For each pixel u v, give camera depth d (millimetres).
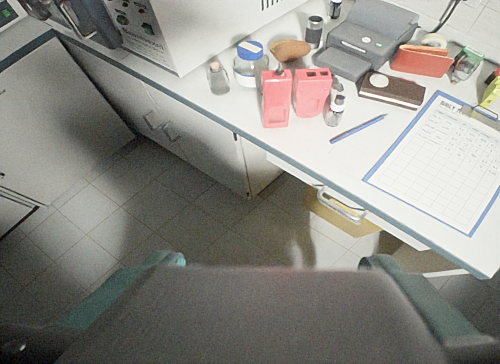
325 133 705
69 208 1587
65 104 1183
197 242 1504
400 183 652
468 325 74
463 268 616
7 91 955
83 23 689
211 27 691
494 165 658
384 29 702
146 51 735
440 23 767
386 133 700
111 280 105
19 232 1548
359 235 1382
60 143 1316
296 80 587
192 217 1549
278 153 702
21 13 880
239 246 1491
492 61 766
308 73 583
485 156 667
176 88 764
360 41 709
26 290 1436
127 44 764
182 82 770
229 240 1503
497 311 1314
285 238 1497
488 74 757
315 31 728
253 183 1323
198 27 663
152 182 1622
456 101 723
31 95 1039
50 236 1536
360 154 684
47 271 1470
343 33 720
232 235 1511
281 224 1522
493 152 670
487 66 767
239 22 741
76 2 602
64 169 1451
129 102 1224
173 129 1177
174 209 1567
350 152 686
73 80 1125
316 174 676
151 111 1119
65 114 1221
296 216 1533
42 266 1480
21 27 898
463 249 600
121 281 104
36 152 1250
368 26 718
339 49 752
